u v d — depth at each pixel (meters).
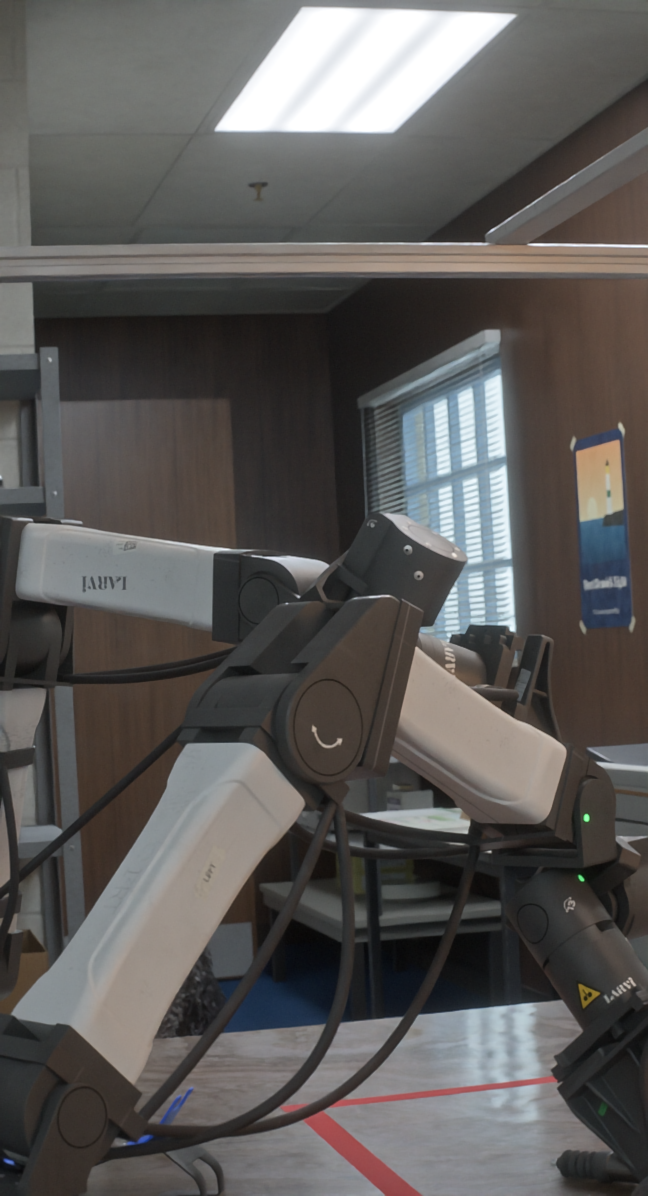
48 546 1.506
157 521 7.845
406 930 6.643
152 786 7.803
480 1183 1.356
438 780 1.294
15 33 4.470
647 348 5.517
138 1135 1.054
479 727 1.282
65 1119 1.024
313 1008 7.136
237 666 1.213
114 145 5.873
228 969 7.856
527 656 1.435
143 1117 1.059
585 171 1.804
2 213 4.452
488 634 1.453
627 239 5.608
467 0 4.684
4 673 1.521
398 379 7.695
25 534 1.511
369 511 8.421
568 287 6.077
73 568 1.500
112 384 8.729
